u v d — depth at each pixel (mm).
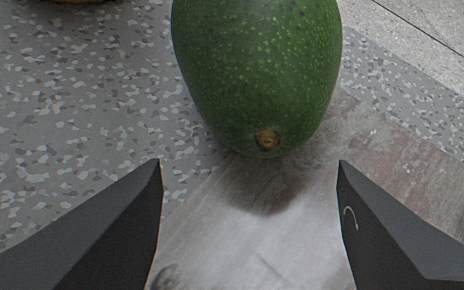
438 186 225
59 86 187
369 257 102
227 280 171
